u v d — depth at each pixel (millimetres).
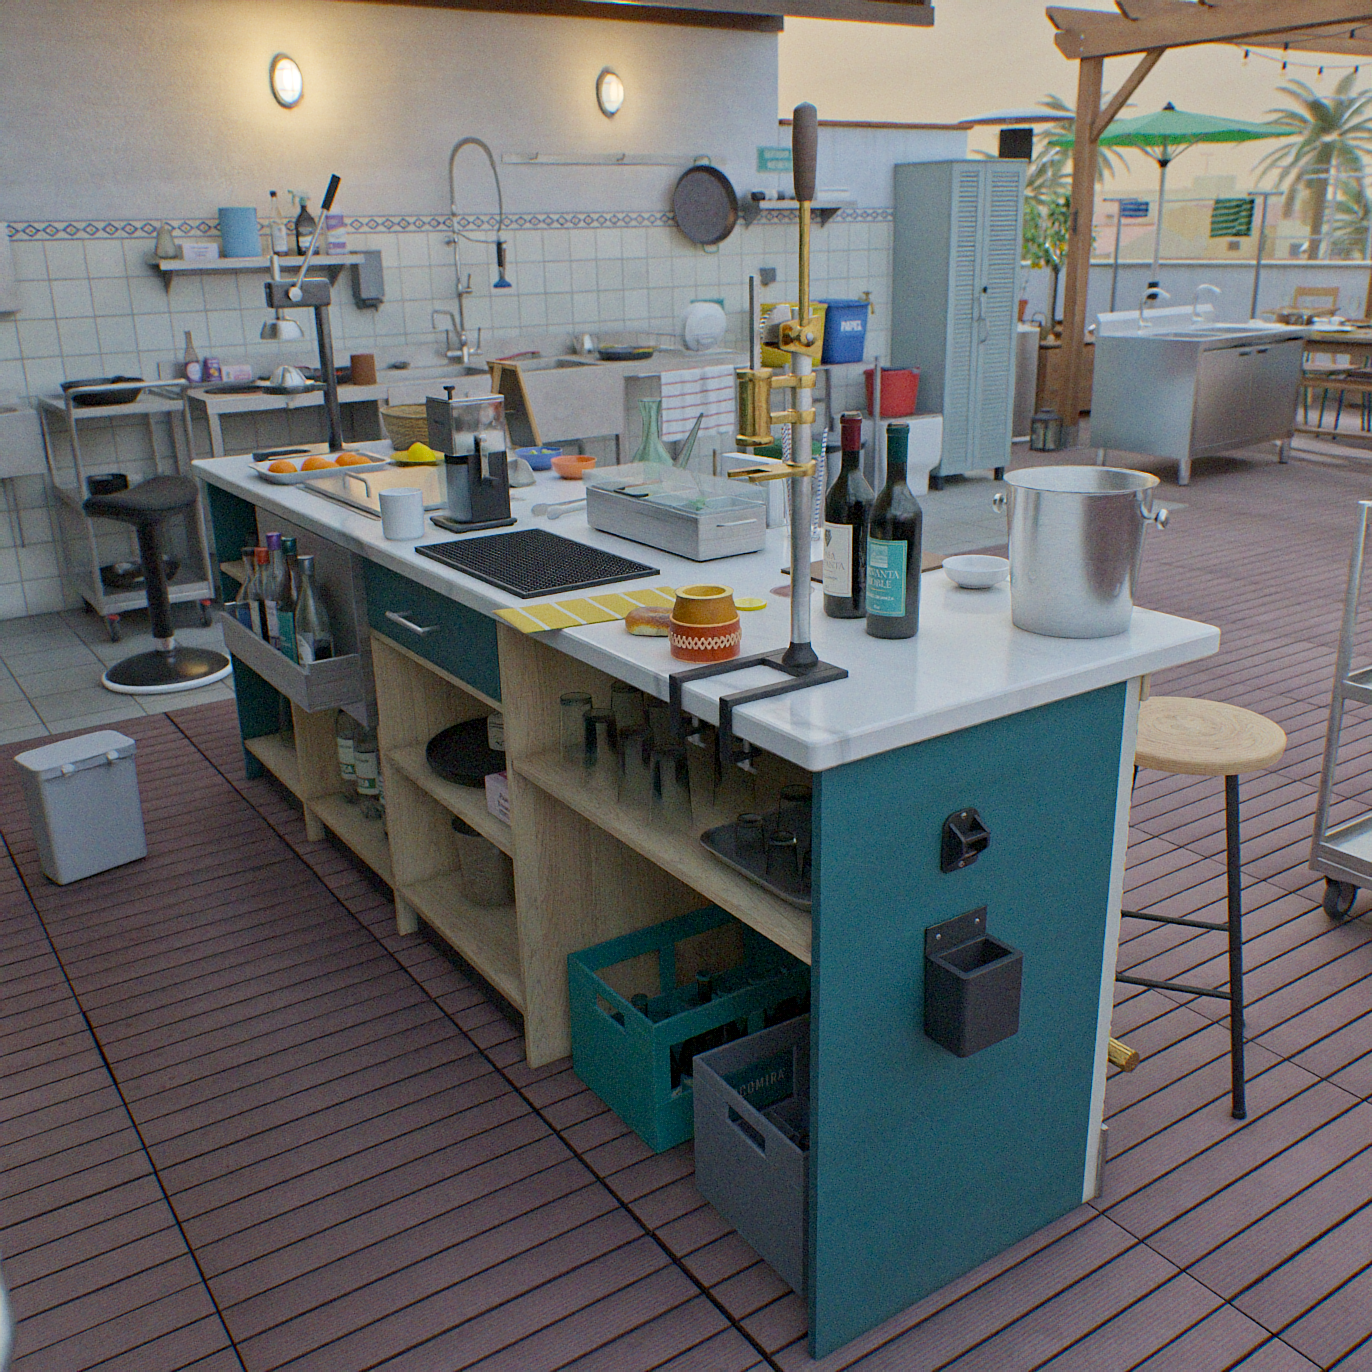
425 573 2374
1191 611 5309
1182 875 3174
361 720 2836
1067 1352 1842
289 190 5695
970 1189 1939
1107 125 8495
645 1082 2242
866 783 1607
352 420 6235
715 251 7097
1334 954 2817
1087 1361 1827
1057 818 1833
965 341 7650
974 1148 1919
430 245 6232
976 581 2113
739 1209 2059
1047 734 1775
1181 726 2296
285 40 5669
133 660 4776
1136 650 1813
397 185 6085
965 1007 1705
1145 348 7787
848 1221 1800
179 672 4690
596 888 2474
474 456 2616
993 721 1708
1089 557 1819
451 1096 2426
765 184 7174
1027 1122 1977
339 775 3461
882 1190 1825
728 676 1748
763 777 2199
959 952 1767
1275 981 2723
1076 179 8691
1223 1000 2662
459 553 2431
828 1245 1790
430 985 2787
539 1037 2487
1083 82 8504
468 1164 2247
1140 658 1813
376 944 2957
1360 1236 2038
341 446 3587
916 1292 1929
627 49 6540
